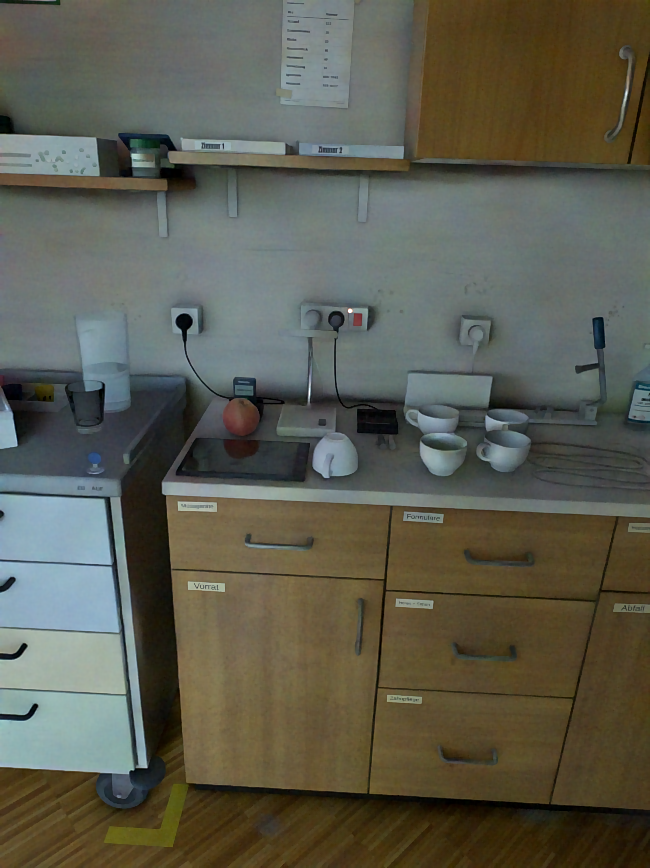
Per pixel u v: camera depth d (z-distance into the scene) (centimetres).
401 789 146.3
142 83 137.3
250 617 129.6
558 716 136.3
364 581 125.2
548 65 107.1
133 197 146.1
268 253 149.7
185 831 148.0
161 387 157.5
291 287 152.4
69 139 121.5
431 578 124.4
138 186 122.6
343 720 139.1
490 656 126.6
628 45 105.4
